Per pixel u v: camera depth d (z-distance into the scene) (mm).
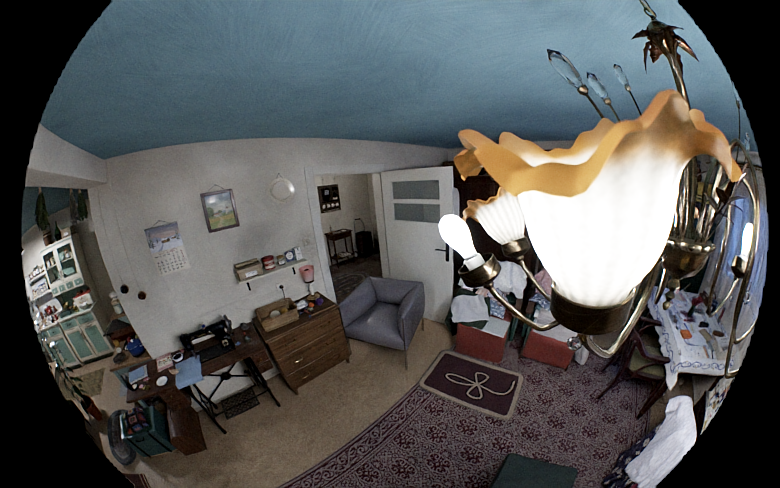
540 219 102
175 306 1216
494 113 1375
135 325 953
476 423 1309
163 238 1131
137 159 909
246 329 1554
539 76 715
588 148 131
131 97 369
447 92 998
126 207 903
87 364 923
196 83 507
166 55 295
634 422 751
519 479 597
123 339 1095
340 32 458
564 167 58
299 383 1637
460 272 323
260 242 1707
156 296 1104
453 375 1831
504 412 1348
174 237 1192
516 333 2267
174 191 1160
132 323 935
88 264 1438
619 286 82
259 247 1705
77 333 923
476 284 286
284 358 1523
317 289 2183
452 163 3196
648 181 54
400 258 2759
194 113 738
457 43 541
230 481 688
